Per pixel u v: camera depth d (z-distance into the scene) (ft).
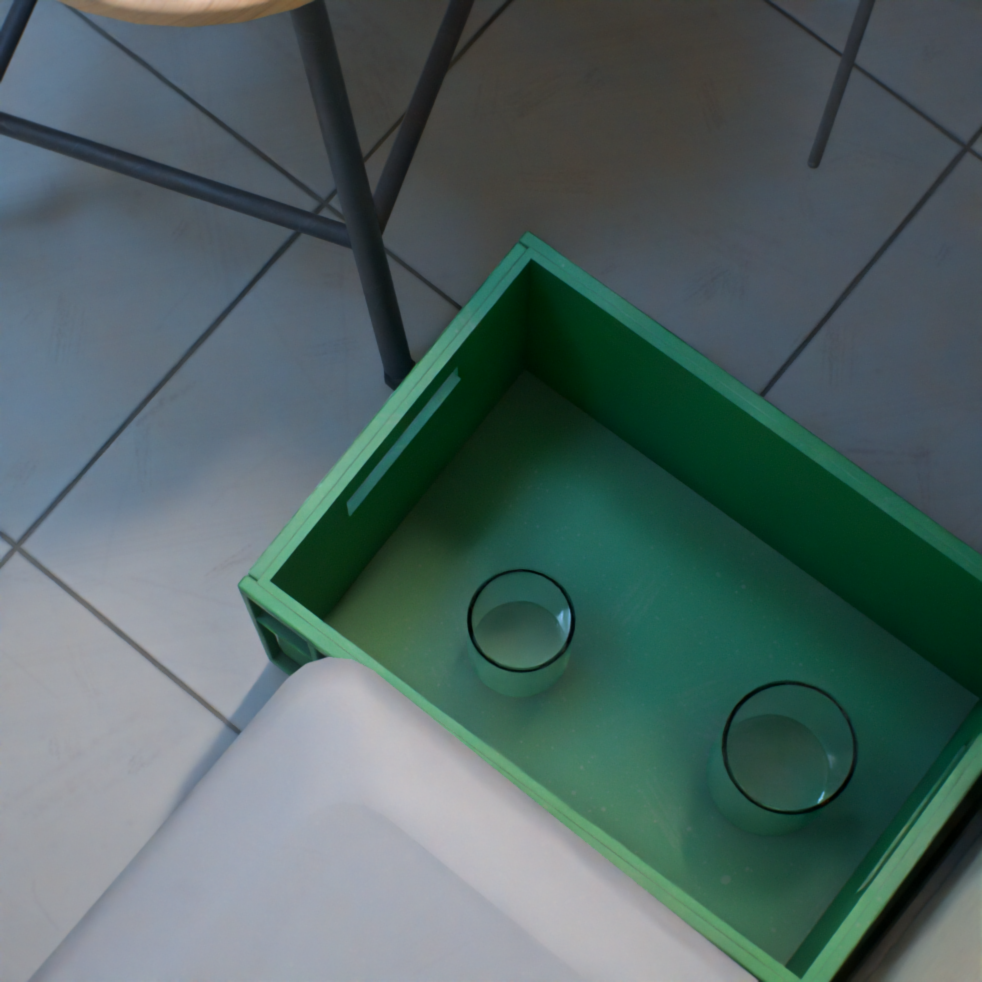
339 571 4.919
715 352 5.300
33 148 5.416
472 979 3.605
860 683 5.064
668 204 5.386
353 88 5.453
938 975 3.710
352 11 5.501
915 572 4.643
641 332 4.551
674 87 5.458
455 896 3.636
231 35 5.485
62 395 5.270
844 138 5.428
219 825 3.670
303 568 4.610
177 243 5.359
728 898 4.951
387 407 4.512
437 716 4.367
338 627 5.090
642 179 5.401
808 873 4.965
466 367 4.714
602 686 5.061
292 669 5.041
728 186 5.398
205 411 5.262
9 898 4.997
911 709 5.051
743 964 4.259
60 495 5.220
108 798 5.051
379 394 5.273
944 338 5.311
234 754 3.728
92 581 5.166
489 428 5.200
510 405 5.213
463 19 4.908
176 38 5.483
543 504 5.158
